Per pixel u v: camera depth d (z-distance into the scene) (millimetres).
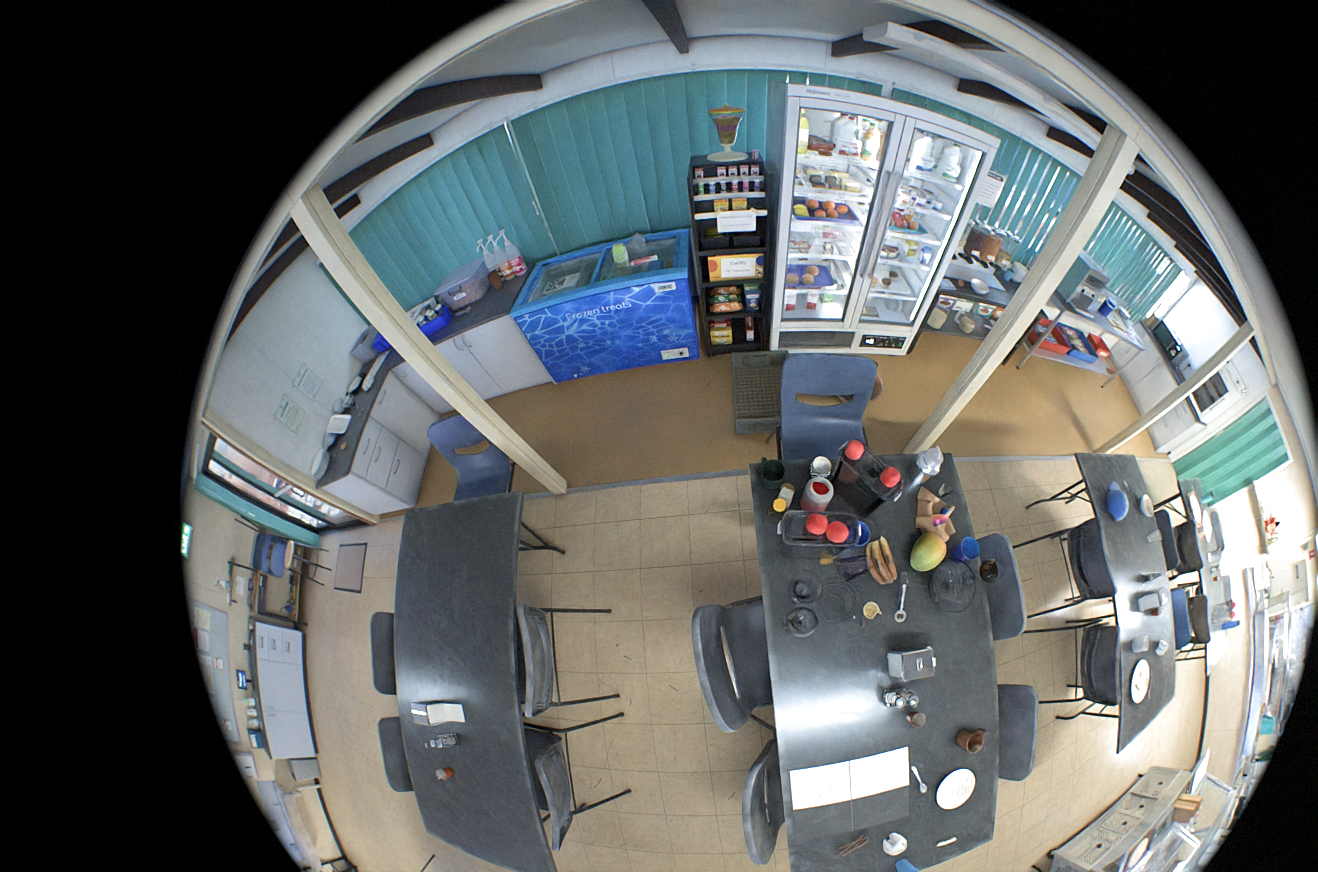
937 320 2153
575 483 2120
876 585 1200
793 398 1617
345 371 1403
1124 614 1117
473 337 1691
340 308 1111
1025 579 1929
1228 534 1344
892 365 2459
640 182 1456
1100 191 315
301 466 1052
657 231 1868
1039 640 1790
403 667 1019
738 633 1405
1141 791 982
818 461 1300
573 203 1492
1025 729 964
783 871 1359
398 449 1801
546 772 943
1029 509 2093
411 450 1958
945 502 1303
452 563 1196
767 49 646
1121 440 1899
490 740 966
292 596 1487
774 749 1215
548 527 2024
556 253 1833
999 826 1356
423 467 2162
